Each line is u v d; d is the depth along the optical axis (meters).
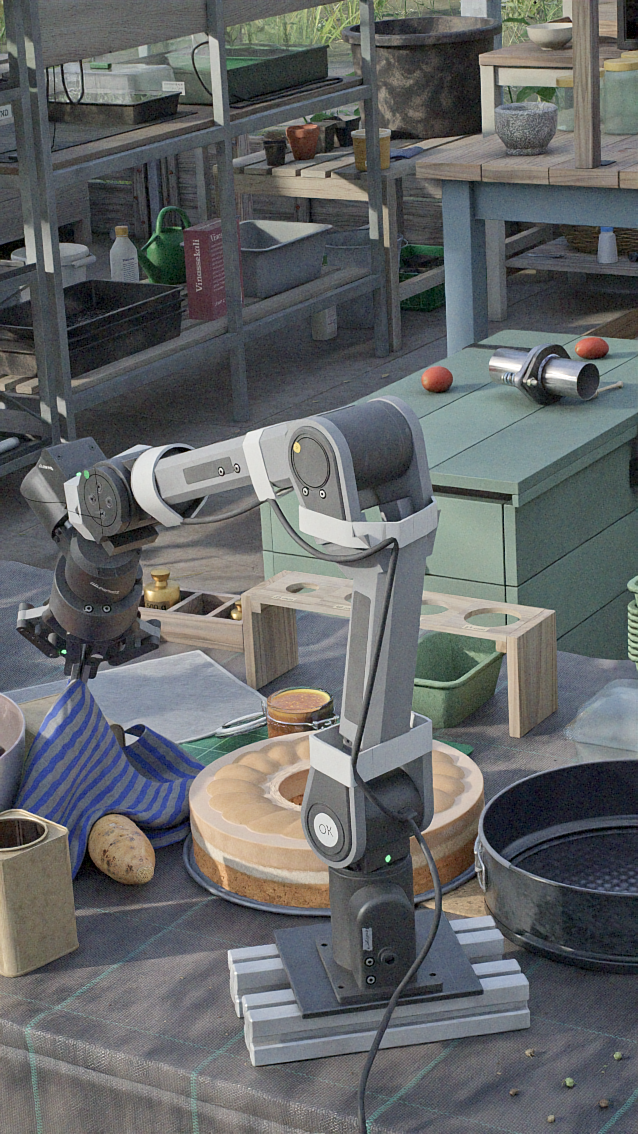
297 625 2.756
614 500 4.351
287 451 1.759
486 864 2.034
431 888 2.098
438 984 1.847
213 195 8.873
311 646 2.691
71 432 5.930
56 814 2.157
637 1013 1.893
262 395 6.820
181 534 5.664
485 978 1.873
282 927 2.060
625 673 2.564
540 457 4.117
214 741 2.442
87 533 1.995
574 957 1.961
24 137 5.644
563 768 2.160
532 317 7.539
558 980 1.949
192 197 8.924
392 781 1.850
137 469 1.929
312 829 1.847
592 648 4.350
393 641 1.772
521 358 4.435
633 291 7.804
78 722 2.189
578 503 4.226
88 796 2.217
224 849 2.104
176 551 5.547
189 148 6.201
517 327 7.425
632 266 7.306
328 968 1.878
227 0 6.314
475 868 2.071
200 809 2.145
